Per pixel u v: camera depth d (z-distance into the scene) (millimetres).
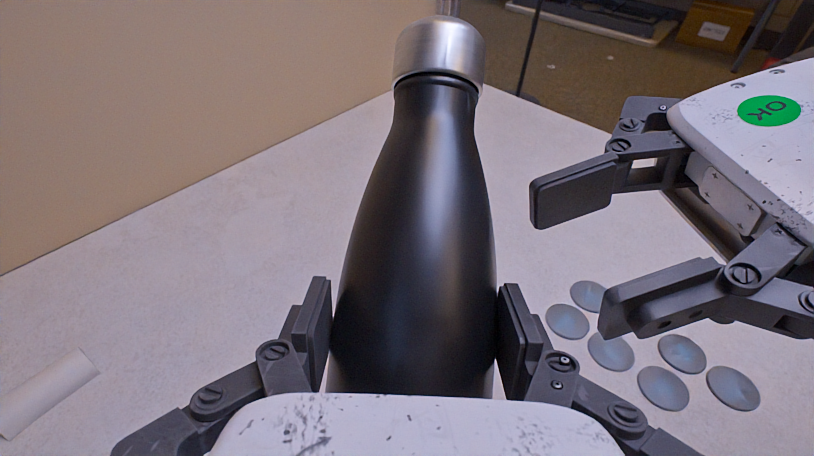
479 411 110
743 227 182
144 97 641
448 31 184
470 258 166
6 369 519
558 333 568
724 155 177
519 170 827
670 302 158
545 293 620
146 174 702
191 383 512
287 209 733
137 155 676
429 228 164
